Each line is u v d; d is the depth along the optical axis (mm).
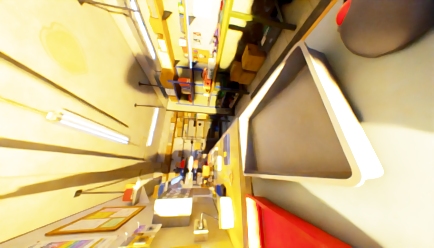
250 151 478
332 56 213
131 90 2806
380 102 152
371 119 159
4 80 1011
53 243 576
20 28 1078
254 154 474
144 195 1262
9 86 1039
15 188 1114
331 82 190
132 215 885
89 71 1751
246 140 495
